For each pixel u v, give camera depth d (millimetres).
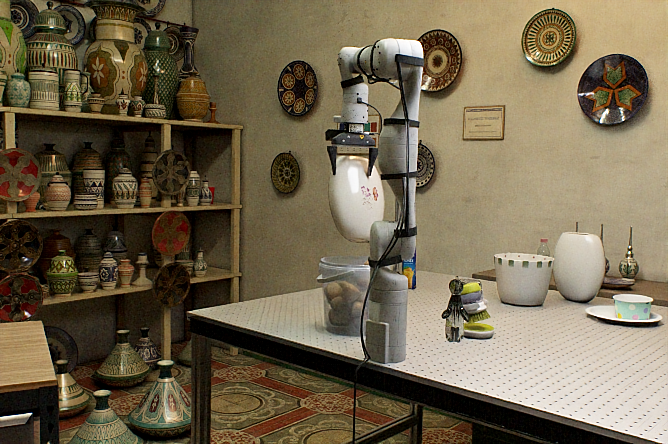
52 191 3517
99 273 3814
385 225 1544
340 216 1823
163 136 4009
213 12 4611
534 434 1256
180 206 4180
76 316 4256
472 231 3389
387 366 1529
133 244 4535
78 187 4037
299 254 4195
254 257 4471
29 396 1392
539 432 1249
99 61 3814
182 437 3190
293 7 4116
